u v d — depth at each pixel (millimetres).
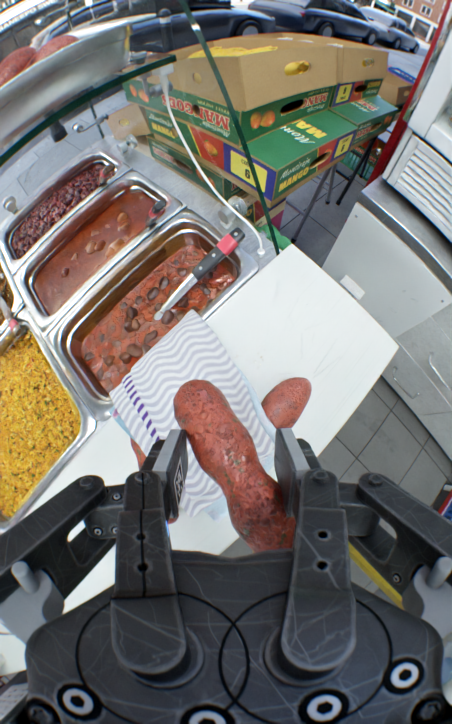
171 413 306
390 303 748
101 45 115
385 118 502
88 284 388
